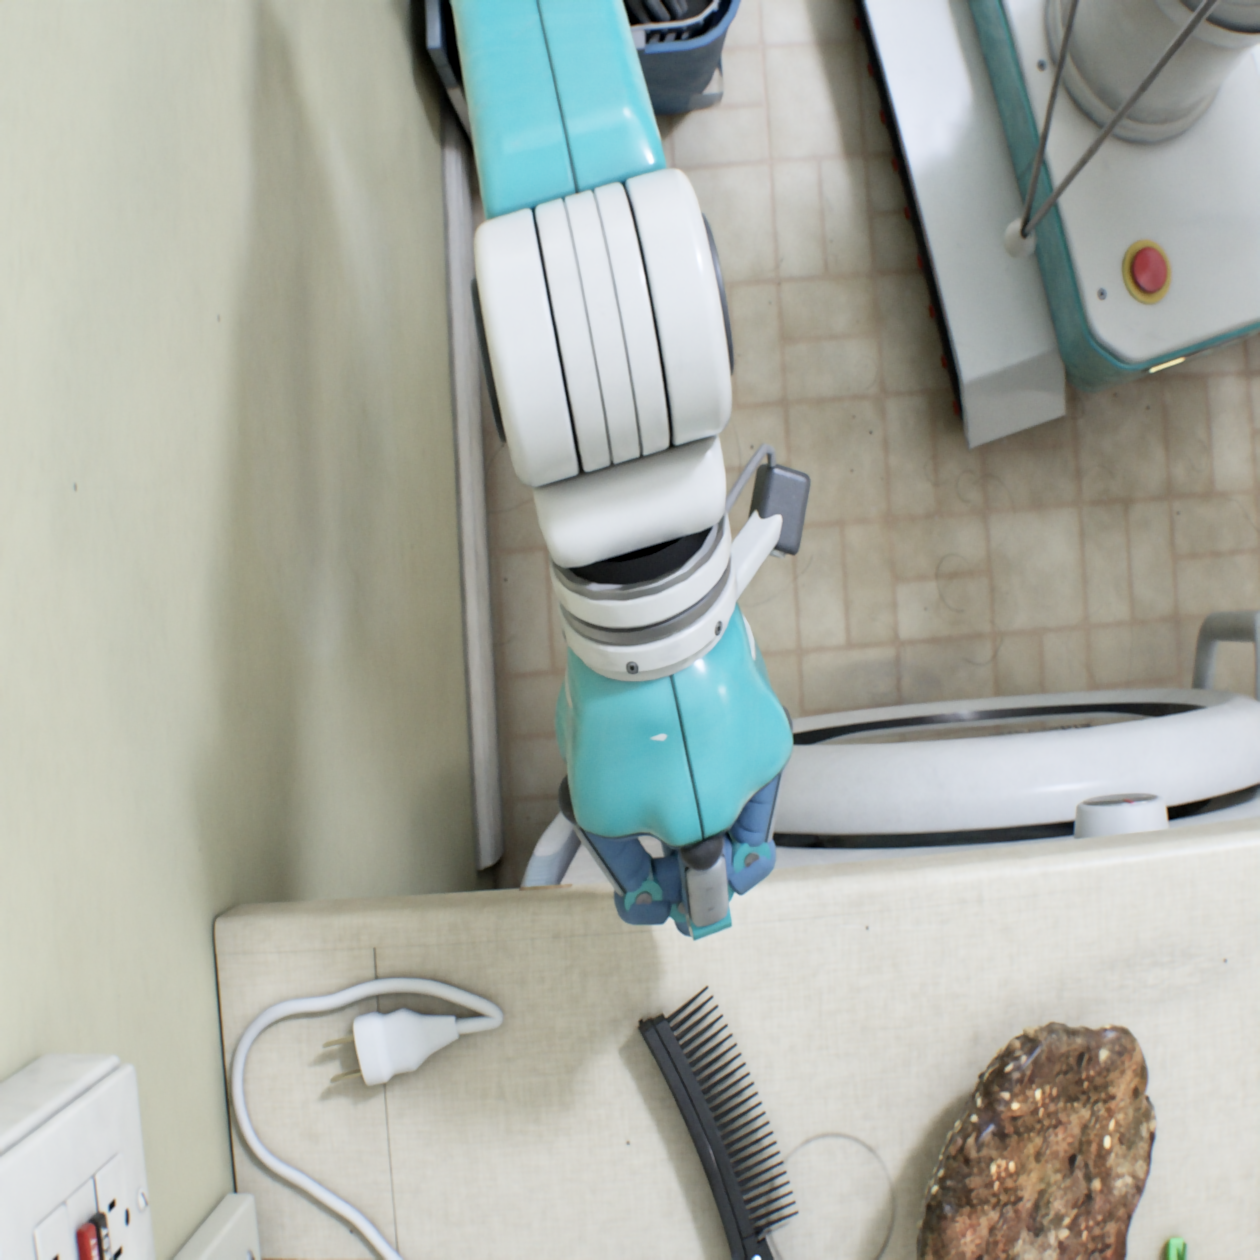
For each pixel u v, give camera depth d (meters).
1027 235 1.290
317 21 0.957
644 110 0.474
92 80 0.562
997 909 0.647
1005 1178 0.591
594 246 0.437
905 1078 0.649
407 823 1.144
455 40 1.368
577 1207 0.657
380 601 1.090
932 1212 0.591
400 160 1.247
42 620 0.504
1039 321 1.422
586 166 0.468
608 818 0.511
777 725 0.517
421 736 1.222
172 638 0.642
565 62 0.487
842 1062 0.651
